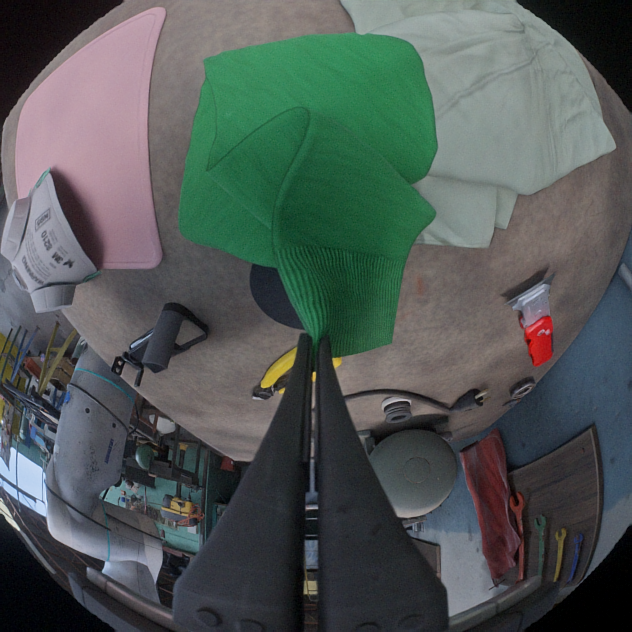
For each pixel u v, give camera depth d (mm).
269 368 250
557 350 279
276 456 52
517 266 168
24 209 64
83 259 118
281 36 63
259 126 83
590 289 184
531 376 330
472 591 346
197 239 128
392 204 106
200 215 118
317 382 76
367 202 105
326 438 57
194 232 126
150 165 107
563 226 133
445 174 96
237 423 383
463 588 407
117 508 222
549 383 351
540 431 358
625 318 156
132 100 72
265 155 86
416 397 315
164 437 3123
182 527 2961
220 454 4181
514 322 221
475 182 95
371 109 73
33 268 85
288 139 81
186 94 81
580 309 211
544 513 240
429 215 118
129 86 64
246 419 368
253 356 243
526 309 184
